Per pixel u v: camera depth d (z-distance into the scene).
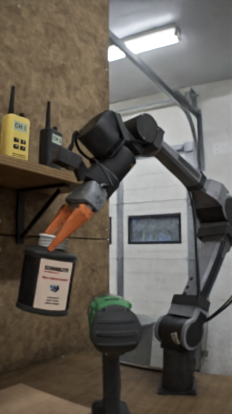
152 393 0.616
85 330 0.992
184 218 3.041
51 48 0.943
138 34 2.338
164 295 3.053
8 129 0.671
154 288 3.112
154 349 3.034
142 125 0.609
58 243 0.518
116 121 0.587
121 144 0.574
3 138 0.675
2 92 0.776
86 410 0.536
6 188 0.774
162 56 2.668
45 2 0.924
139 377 0.707
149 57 2.690
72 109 1.016
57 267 0.524
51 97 0.934
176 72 2.934
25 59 0.847
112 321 0.346
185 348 0.621
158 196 3.197
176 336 0.622
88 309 0.456
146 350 2.576
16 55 0.819
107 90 1.205
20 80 0.830
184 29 2.273
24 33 0.845
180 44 2.476
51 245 0.515
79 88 1.055
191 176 0.695
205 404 0.549
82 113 1.061
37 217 0.769
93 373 0.735
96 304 0.401
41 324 0.835
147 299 3.135
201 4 1.973
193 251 2.958
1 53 0.774
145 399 0.589
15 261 0.781
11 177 0.667
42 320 0.840
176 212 3.087
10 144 0.669
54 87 0.947
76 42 1.055
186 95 3.043
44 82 0.910
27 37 0.855
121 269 3.311
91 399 0.592
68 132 0.992
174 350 0.630
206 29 2.253
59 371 0.743
